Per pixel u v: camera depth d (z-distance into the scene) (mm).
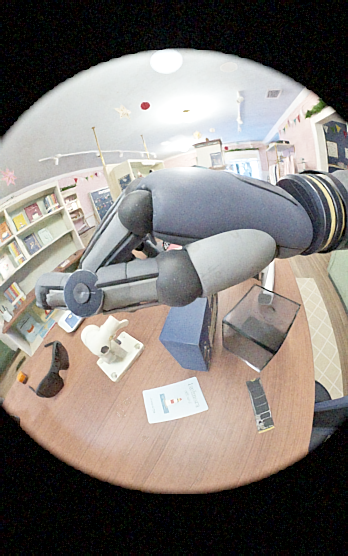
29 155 797
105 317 314
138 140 2457
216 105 1303
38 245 972
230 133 2894
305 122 798
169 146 3663
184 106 1310
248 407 110
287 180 60
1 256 598
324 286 1066
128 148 2778
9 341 1089
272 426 75
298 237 51
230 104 1233
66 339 269
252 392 124
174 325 134
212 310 189
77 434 82
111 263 55
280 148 1961
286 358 144
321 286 1086
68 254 1376
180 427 107
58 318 1075
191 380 163
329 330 707
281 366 138
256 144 3747
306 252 71
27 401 101
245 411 107
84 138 1358
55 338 275
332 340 629
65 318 331
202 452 72
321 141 763
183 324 133
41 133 602
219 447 74
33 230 922
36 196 823
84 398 145
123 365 193
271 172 2589
